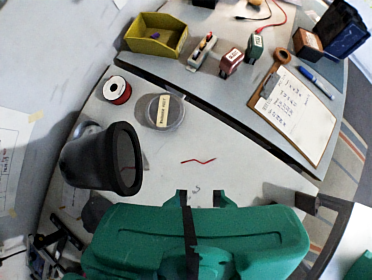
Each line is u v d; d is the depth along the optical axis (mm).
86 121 319
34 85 207
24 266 307
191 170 302
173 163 308
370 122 947
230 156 296
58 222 315
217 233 116
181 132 311
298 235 89
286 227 106
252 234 109
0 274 174
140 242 113
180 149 309
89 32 251
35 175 301
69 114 336
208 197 293
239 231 114
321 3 295
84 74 313
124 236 118
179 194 189
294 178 274
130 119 327
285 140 284
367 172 911
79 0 178
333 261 206
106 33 292
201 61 310
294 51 295
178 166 306
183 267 93
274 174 281
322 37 251
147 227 127
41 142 287
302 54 275
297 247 77
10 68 142
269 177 282
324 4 293
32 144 262
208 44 303
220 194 182
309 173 283
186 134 310
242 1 328
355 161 958
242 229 116
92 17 230
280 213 124
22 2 92
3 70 131
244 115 300
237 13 325
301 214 263
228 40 319
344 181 965
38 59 186
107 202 298
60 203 332
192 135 308
